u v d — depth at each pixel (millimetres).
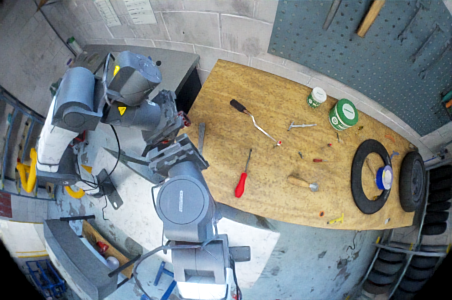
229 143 592
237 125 621
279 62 644
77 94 114
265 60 674
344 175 517
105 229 1062
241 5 445
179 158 223
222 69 737
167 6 523
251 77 715
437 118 228
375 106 552
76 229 961
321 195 494
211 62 826
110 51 881
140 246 1036
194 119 634
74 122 120
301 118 628
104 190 425
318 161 538
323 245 1008
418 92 276
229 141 595
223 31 594
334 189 498
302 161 555
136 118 213
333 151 563
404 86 324
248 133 607
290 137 596
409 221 304
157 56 800
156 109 253
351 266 784
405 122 451
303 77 661
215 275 116
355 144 569
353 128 601
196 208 125
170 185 140
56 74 1140
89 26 733
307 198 495
